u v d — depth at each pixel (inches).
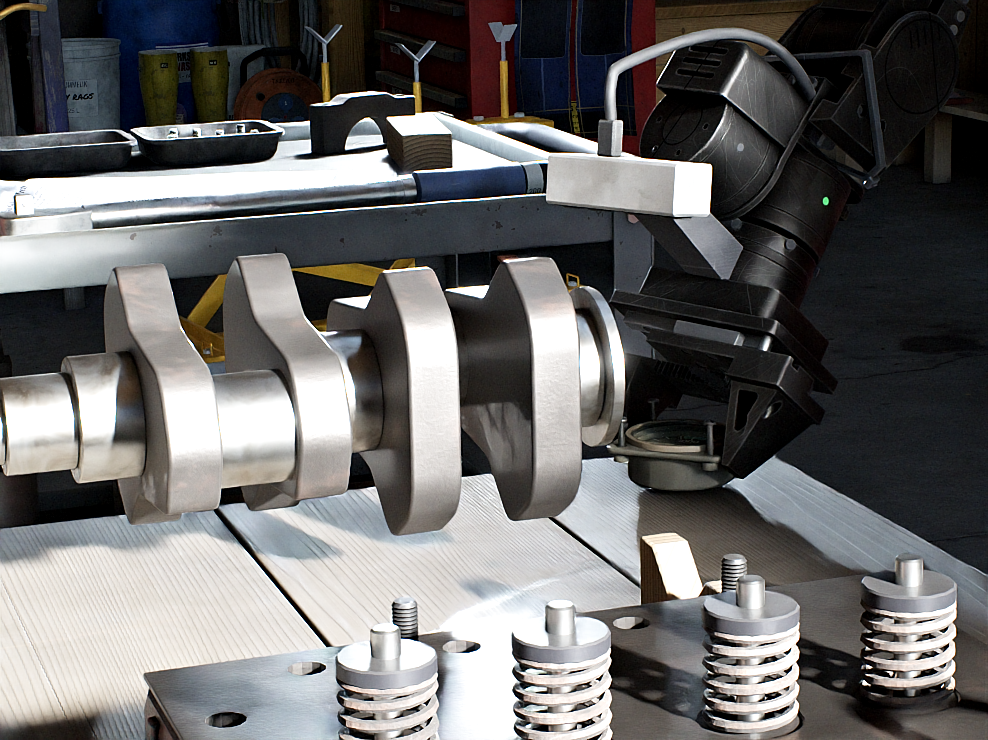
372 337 41.99
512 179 78.29
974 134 290.11
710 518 46.47
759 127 47.49
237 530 46.49
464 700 27.45
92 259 71.59
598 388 42.99
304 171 85.57
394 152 88.02
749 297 47.32
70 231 71.48
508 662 28.62
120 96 325.21
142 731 36.46
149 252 72.11
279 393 39.68
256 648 39.93
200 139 88.47
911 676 27.07
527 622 25.98
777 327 46.54
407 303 40.46
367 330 42.26
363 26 311.06
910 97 48.66
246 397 39.50
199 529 46.60
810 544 44.71
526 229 75.85
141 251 72.02
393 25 240.54
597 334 43.10
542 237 76.09
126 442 40.40
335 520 46.96
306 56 317.29
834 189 48.82
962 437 172.78
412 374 40.15
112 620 41.49
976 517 153.73
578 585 42.71
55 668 39.23
